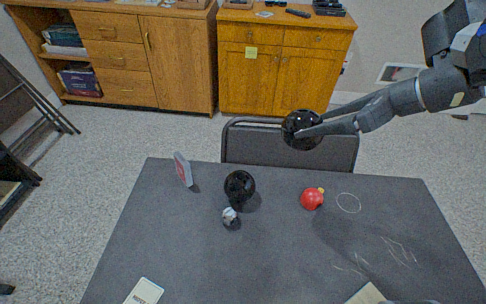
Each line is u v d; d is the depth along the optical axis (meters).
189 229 0.600
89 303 0.482
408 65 1.984
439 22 0.298
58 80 2.001
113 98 1.964
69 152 1.719
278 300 0.500
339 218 0.639
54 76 1.957
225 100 1.930
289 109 1.945
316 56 1.619
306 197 0.643
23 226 1.326
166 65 1.716
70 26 1.808
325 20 1.496
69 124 1.784
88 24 1.565
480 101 2.169
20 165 1.372
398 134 2.014
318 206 0.662
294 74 1.724
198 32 1.536
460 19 0.274
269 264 0.549
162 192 0.672
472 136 2.036
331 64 1.655
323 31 1.506
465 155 1.870
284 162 0.830
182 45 1.604
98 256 1.232
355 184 0.720
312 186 0.708
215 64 1.968
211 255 0.558
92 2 1.547
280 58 1.651
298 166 0.833
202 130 1.945
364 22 1.802
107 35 1.605
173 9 1.519
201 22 1.495
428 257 0.575
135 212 0.626
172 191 0.676
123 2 1.534
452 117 2.213
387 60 1.983
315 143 0.458
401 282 0.534
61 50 1.791
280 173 0.738
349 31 1.493
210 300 0.495
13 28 1.646
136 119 2.006
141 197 0.658
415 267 0.558
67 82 1.953
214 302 0.492
